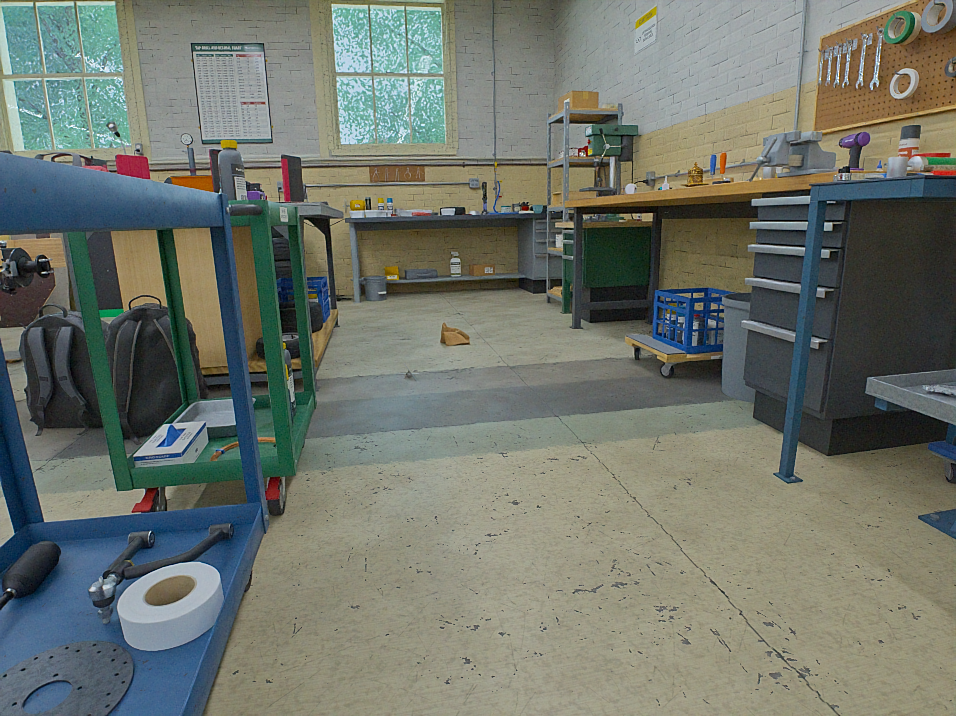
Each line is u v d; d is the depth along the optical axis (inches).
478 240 245.00
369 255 237.81
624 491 61.81
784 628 40.14
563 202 177.93
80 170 20.13
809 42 97.42
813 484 61.84
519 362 119.25
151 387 80.48
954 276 65.73
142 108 208.22
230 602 34.99
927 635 38.55
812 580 45.39
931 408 39.80
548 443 75.76
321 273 235.85
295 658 38.67
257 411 75.06
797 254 67.04
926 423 70.87
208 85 210.81
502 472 67.37
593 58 192.70
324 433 81.29
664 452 71.78
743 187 76.09
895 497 58.18
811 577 45.78
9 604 36.22
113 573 36.02
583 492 61.87
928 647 37.43
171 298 71.25
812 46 96.83
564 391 98.44
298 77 216.42
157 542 43.80
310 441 78.38
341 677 36.96
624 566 48.36
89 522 44.00
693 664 37.22
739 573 46.77
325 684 36.38
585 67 200.36
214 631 31.46
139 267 93.62
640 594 44.62
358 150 225.77
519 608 43.44
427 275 229.85
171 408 82.26
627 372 109.48
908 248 63.48
